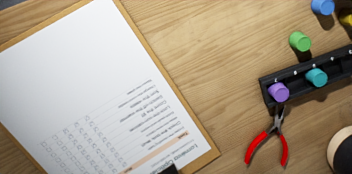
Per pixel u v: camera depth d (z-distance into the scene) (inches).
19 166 13.04
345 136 16.13
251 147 15.28
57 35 12.17
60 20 12.09
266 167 16.15
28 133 12.66
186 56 13.86
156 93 13.66
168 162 14.48
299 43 14.23
